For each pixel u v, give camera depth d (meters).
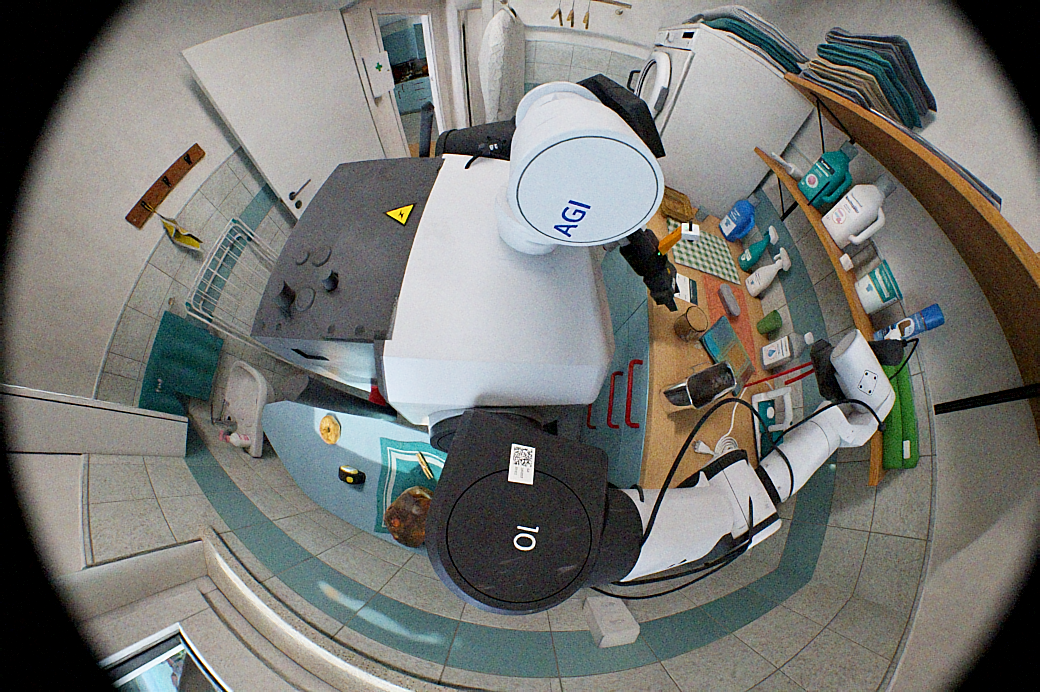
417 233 0.148
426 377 0.130
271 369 0.925
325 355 0.135
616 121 0.064
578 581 0.086
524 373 0.146
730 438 0.570
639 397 0.689
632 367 0.703
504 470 0.116
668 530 0.133
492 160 0.199
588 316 0.168
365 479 0.513
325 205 0.131
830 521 0.200
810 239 0.441
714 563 0.111
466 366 0.134
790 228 0.536
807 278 0.488
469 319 0.141
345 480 0.449
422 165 0.171
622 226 0.105
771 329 0.642
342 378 0.212
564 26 0.443
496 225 0.170
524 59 0.633
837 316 0.357
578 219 0.101
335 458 0.518
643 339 0.732
